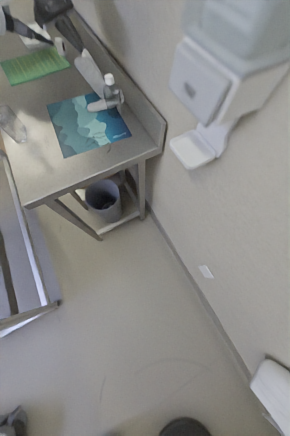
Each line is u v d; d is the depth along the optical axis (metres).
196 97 0.226
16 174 0.545
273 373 0.525
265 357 0.656
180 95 0.250
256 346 0.686
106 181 1.160
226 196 0.428
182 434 0.859
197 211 0.613
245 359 0.893
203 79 0.207
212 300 0.947
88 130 0.624
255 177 0.325
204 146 0.385
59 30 0.459
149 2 0.366
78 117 0.650
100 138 0.609
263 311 0.517
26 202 0.506
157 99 0.513
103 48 0.664
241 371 1.029
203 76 0.205
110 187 1.227
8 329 0.990
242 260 0.494
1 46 0.845
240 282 0.564
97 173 0.550
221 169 0.400
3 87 0.718
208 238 0.632
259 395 0.540
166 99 0.471
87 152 0.583
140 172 0.732
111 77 0.533
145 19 0.401
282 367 0.542
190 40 0.215
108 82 0.541
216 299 0.875
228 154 0.359
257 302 0.525
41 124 0.634
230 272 0.597
